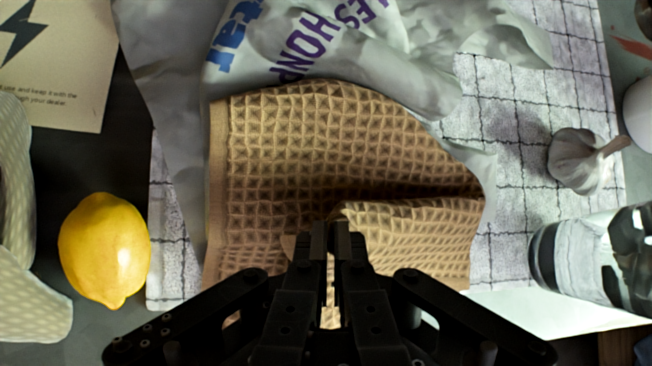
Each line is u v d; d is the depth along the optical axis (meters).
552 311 0.327
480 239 0.314
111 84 0.268
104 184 0.258
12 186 0.206
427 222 0.237
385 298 0.116
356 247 0.165
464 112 0.326
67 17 0.262
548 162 0.325
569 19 0.372
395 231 0.220
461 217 0.253
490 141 0.328
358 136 0.256
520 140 0.336
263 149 0.240
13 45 0.251
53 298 0.225
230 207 0.236
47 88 0.253
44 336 0.216
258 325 0.135
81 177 0.255
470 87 0.330
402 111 0.259
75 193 0.253
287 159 0.249
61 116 0.253
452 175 0.280
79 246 0.204
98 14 0.268
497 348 0.102
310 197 0.258
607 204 0.352
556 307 0.329
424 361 0.100
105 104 0.262
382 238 0.214
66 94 0.255
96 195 0.221
